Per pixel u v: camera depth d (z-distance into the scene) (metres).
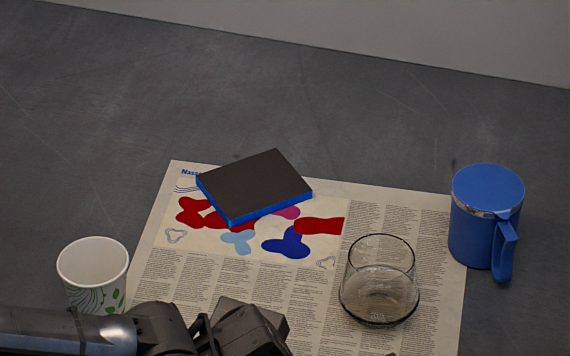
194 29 2.078
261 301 1.627
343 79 1.979
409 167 1.824
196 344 1.173
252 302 1.626
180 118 1.905
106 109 1.920
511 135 1.879
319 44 2.038
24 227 1.728
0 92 1.950
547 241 1.712
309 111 1.919
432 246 1.703
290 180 1.780
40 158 1.835
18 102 1.932
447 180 1.803
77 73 1.987
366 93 1.953
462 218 1.634
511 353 1.565
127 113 1.913
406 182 1.800
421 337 1.583
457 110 1.922
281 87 1.963
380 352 1.564
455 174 1.658
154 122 1.898
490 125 1.896
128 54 2.025
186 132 1.880
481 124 1.898
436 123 1.899
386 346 1.572
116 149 1.851
